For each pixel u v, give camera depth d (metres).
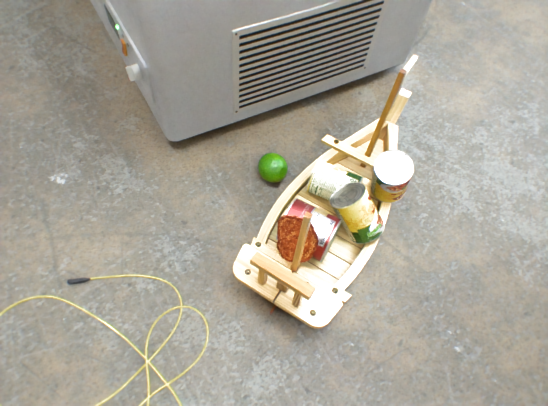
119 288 0.867
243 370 0.801
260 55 0.948
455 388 0.818
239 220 0.973
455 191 1.068
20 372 0.777
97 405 0.753
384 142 1.057
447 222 1.016
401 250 0.965
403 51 1.215
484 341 0.871
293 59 1.010
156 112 1.018
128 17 0.869
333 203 0.857
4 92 1.120
